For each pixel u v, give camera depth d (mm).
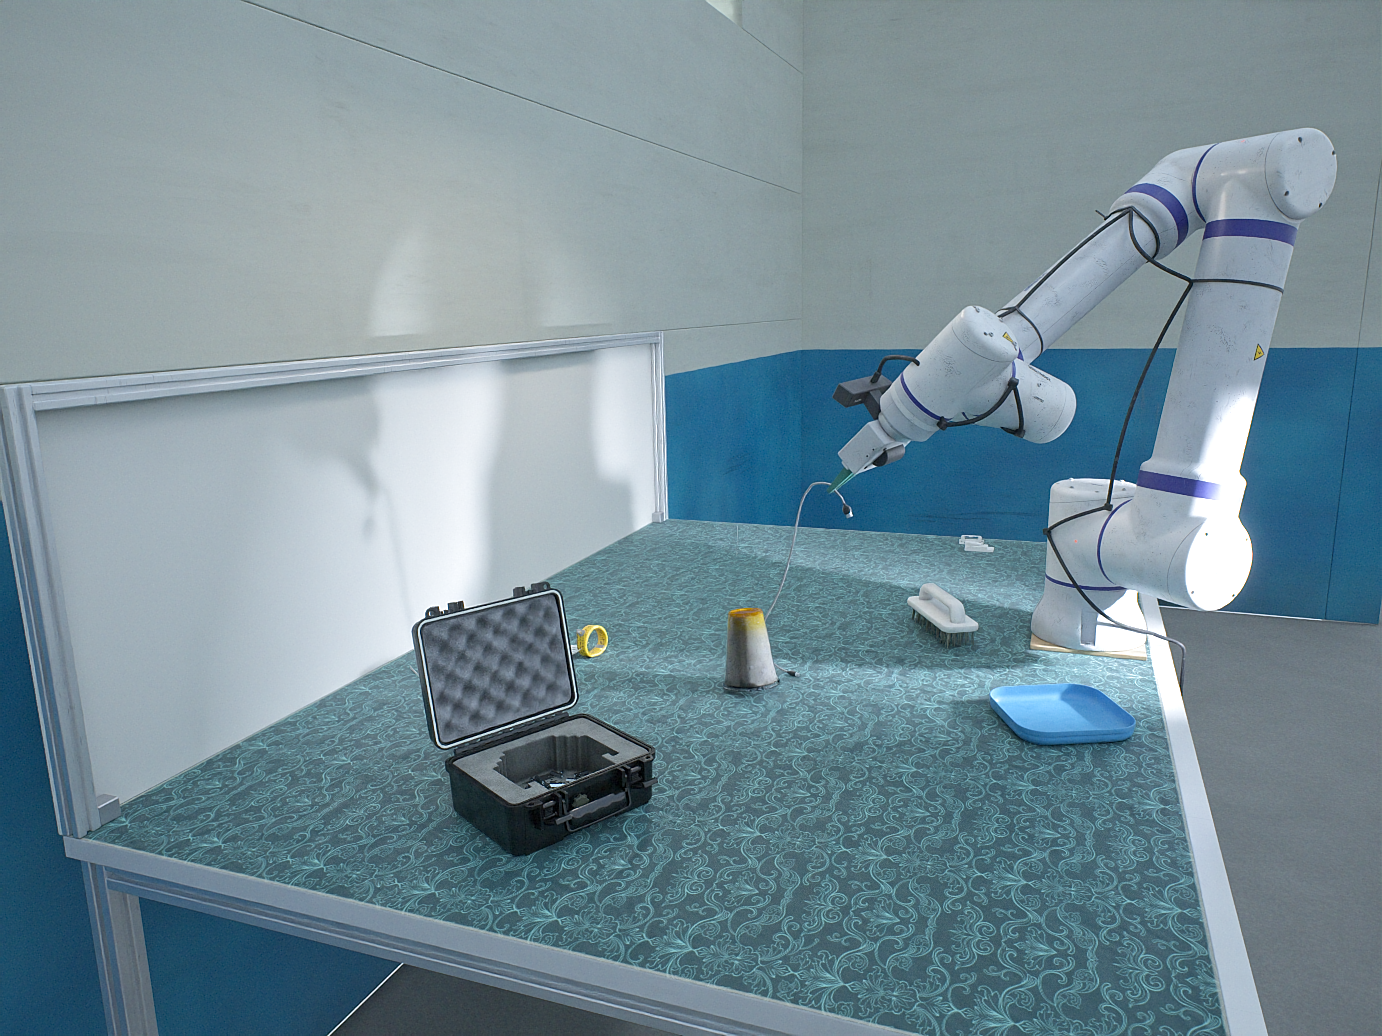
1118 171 4354
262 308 1743
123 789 1309
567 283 2745
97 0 1433
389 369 1715
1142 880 1090
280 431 1528
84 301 1438
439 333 2219
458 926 1032
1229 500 1575
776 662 1763
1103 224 1658
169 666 1364
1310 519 4359
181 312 1590
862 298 4868
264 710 1531
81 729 1215
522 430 2198
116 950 1258
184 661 1386
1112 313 4477
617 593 2203
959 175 4593
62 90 1392
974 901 1057
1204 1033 866
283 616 1556
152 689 1341
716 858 1147
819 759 1388
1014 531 4830
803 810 1251
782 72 4453
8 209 1332
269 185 1743
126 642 1299
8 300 1339
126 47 1478
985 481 4832
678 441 3566
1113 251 1615
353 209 1941
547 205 2622
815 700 1593
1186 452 1588
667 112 3307
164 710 1360
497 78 2374
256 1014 1832
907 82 4593
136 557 1306
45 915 1440
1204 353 1573
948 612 1875
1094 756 1383
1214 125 4191
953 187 4613
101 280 1460
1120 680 1652
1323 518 4341
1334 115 4037
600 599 2161
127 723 1308
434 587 1924
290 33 1769
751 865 1132
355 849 1183
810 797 1283
